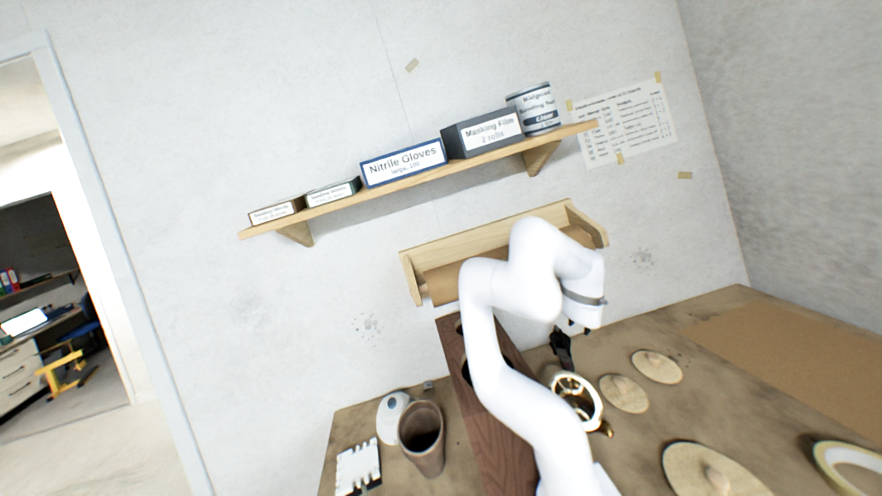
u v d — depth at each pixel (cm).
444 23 72.8
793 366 53.5
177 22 71.9
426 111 73.7
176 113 72.8
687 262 76.3
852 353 52.6
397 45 72.9
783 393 50.1
